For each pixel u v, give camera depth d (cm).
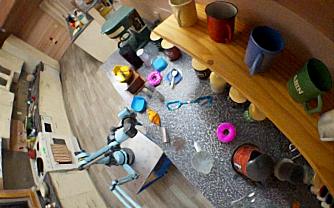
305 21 15.7
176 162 69.0
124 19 70.8
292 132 21.7
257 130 59.8
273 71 26.6
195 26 37.7
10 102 122.8
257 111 51.4
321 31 13.4
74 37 173.3
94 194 157.8
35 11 194.1
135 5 84.9
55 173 125.9
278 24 23.3
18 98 169.0
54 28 290.7
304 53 21.9
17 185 77.0
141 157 91.6
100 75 246.6
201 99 74.2
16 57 179.3
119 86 97.0
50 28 278.4
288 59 25.6
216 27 27.8
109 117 207.7
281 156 51.2
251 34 21.1
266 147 55.7
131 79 80.6
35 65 247.9
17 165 97.6
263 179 36.0
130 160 88.8
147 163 88.9
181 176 148.3
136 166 90.8
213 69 33.0
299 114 21.9
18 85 182.9
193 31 37.3
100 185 179.6
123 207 157.3
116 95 215.1
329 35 11.8
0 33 107.7
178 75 82.5
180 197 140.5
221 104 69.9
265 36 23.0
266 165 36.8
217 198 56.4
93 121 219.0
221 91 69.9
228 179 57.9
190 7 30.8
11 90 154.2
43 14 224.6
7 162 81.4
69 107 262.1
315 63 16.0
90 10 154.9
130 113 57.1
